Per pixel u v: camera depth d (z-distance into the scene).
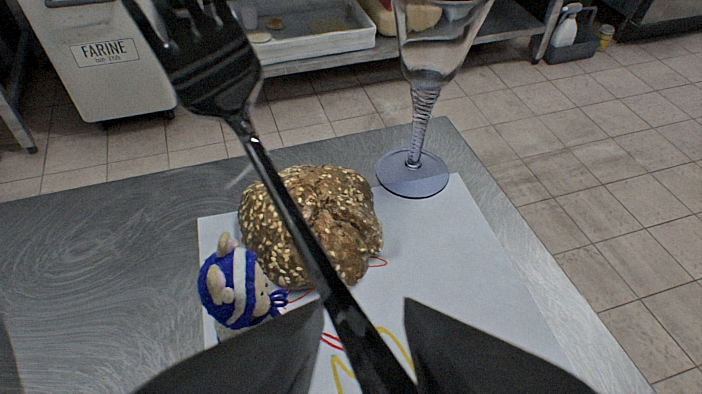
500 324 0.317
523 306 0.327
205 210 0.379
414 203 0.390
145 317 0.314
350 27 1.998
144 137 1.796
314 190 0.345
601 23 2.535
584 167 1.749
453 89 2.074
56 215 0.371
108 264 0.341
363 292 0.331
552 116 1.959
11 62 2.023
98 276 0.334
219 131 1.833
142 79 1.641
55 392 0.279
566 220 1.568
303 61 1.827
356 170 0.416
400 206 0.388
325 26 1.993
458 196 0.397
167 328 0.309
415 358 0.125
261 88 2.038
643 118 1.966
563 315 0.323
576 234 1.528
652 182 1.704
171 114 1.833
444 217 0.381
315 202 0.329
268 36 1.904
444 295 0.331
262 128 1.853
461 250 0.358
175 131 1.826
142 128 1.832
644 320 1.323
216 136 1.812
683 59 2.300
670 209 1.616
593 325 0.319
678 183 1.705
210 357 0.091
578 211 1.598
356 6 1.978
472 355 0.091
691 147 1.845
